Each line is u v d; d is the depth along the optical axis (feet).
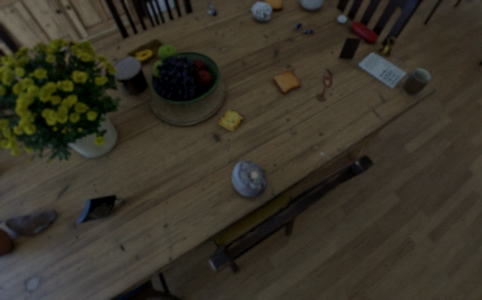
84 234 2.655
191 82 3.017
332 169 5.767
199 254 4.890
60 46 2.286
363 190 5.544
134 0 3.996
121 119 3.347
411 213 5.314
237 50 3.978
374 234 5.107
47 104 2.292
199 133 3.262
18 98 2.105
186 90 3.060
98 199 2.482
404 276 4.736
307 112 3.442
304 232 5.115
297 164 3.083
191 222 2.744
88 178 2.953
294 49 4.012
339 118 3.407
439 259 4.877
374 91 3.642
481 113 6.619
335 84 3.686
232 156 3.119
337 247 4.986
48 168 3.002
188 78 2.853
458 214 5.307
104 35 7.678
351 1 8.831
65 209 2.774
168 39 4.085
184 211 2.797
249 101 3.512
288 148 3.182
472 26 8.465
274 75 3.743
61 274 2.462
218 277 4.707
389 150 6.019
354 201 5.426
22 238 2.610
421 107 6.651
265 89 3.616
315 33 4.208
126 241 2.635
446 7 8.939
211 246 4.964
